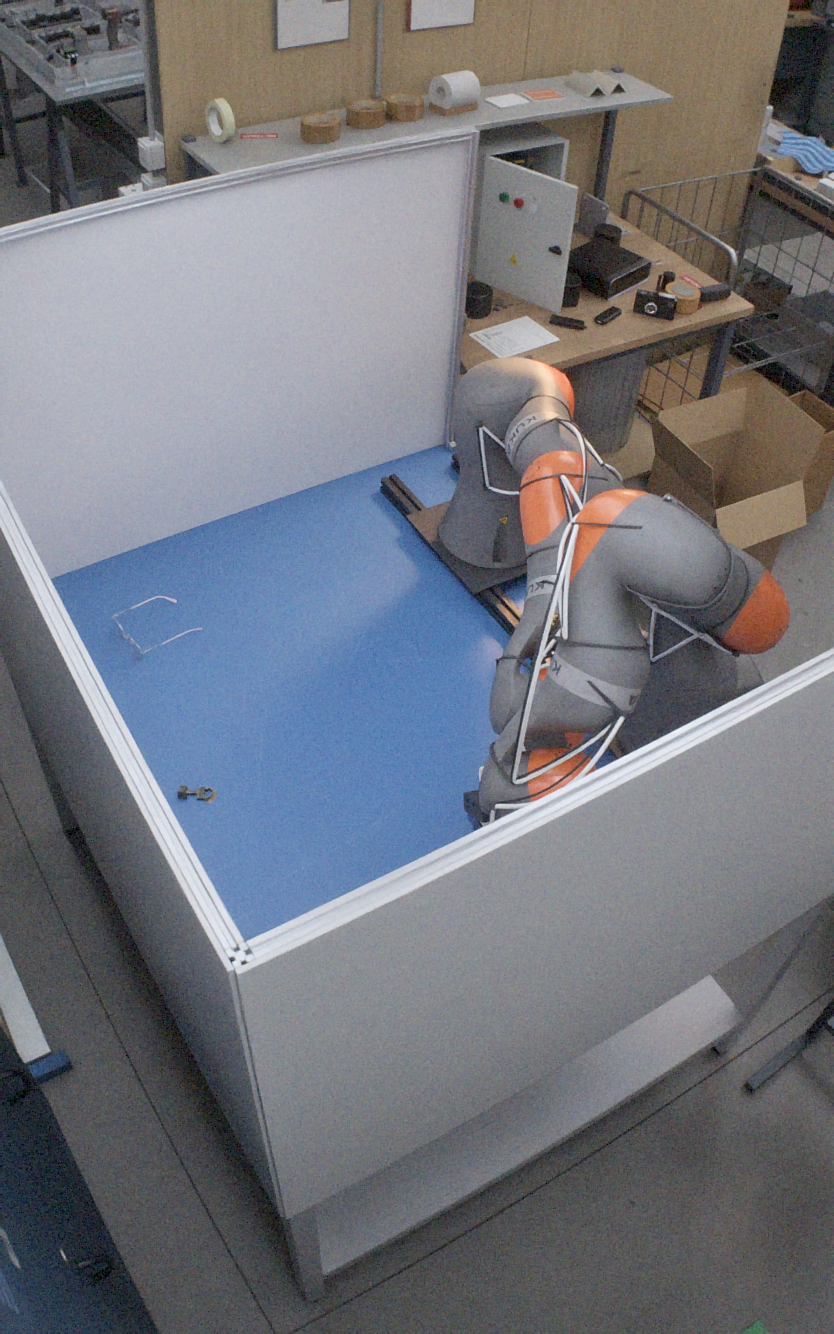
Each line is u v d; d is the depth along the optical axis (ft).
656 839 4.064
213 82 8.836
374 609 7.853
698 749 3.698
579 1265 7.424
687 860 4.432
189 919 3.350
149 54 8.598
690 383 13.802
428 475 8.891
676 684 6.452
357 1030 3.785
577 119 11.149
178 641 7.565
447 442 9.101
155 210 6.411
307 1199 4.979
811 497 12.957
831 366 13.477
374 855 6.503
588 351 9.958
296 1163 4.496
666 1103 8.293
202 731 7.056
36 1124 5.861
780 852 5.137
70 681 3.861
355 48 9.295
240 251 6.933
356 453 8.734
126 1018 8.572
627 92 10.335
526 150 10.667
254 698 7.259
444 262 7.877
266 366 7.688
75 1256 4.465
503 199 9.920
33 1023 8.294
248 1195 7.679
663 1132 8.131
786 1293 7.273
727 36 11.343
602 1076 7.660
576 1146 8.044
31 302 6.383
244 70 8.905
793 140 13.469
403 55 9.591
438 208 7.511
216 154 8.767
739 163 12.856
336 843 6.546
